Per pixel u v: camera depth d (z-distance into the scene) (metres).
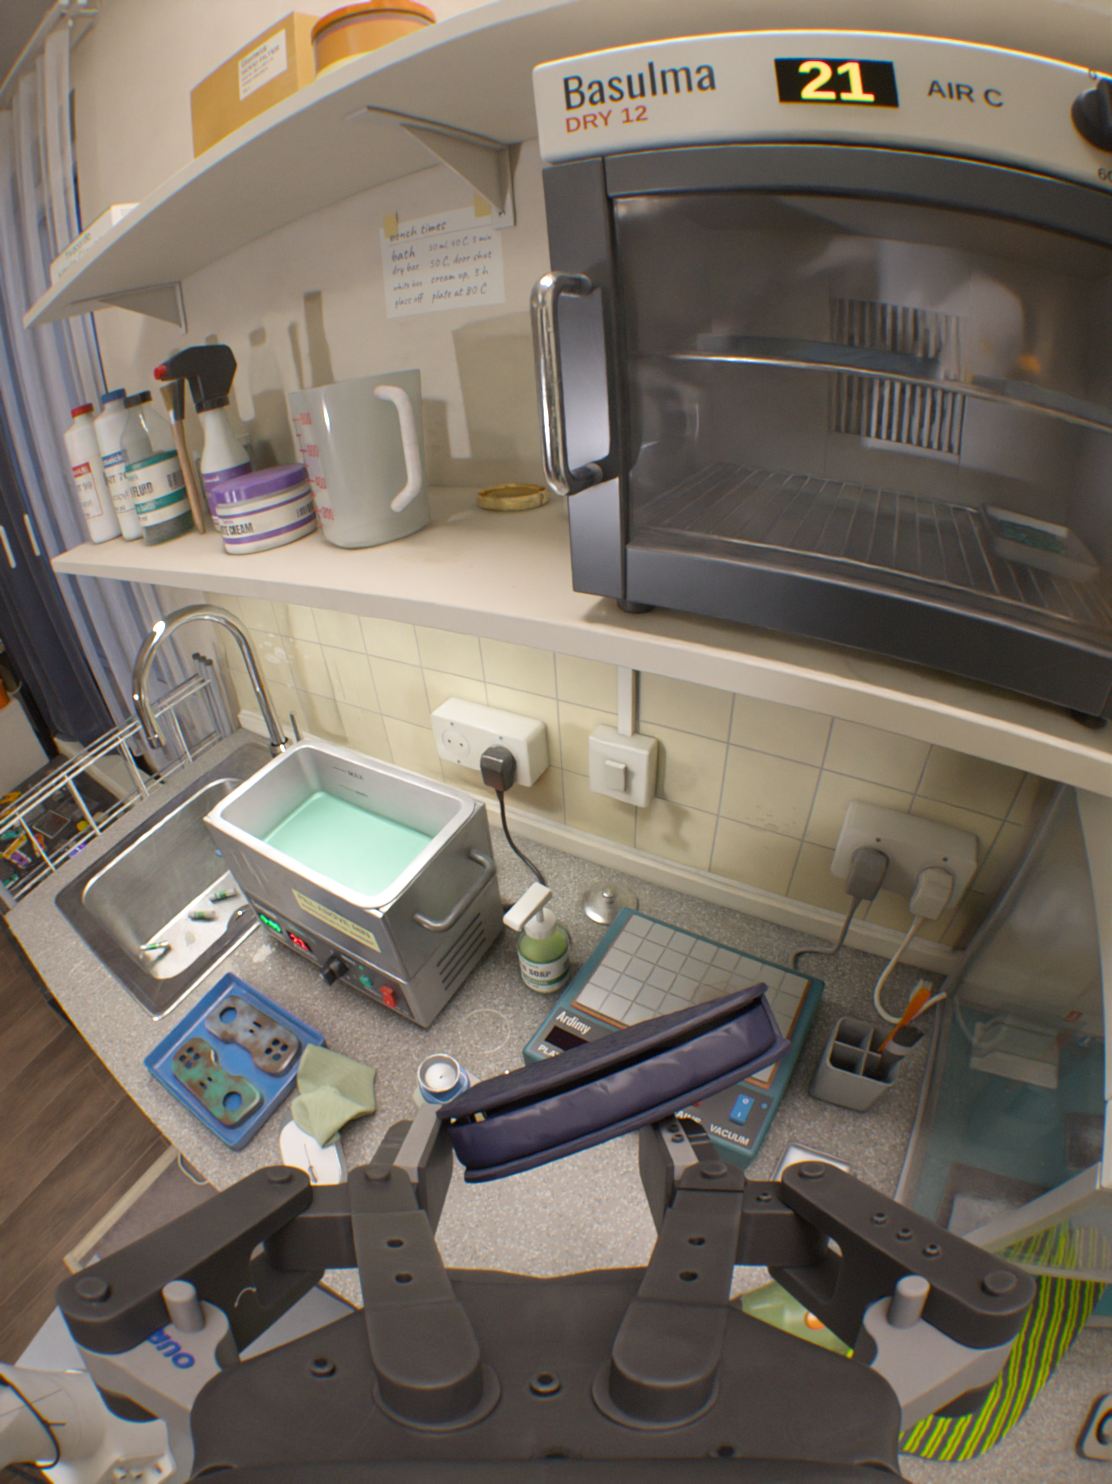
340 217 0.488
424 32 0.183
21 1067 1.343
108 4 0.309
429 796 0.642
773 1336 0.051
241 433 0.748
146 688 0.717
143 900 0.929
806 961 0.658
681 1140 0.115
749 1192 0.096
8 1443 0.136
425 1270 0.065
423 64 0.209
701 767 0.661
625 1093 0.121
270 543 0.506
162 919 0.967
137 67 0.403
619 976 0.597
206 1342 0.051
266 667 1.019
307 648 0.922
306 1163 0.483
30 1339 0.678
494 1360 0.052
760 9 0.137
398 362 0.572
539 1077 0.129
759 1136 0.450
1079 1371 0.195
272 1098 0.545
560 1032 0.560
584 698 0.694
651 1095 0.121
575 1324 0.059
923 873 0.520
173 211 0.359
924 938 0.613
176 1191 1.118
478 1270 0.073
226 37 0.351
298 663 0.958
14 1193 1.007
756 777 0.629
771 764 0.610
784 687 0.278
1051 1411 0.176
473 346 0.523
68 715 1.690
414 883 0.540
